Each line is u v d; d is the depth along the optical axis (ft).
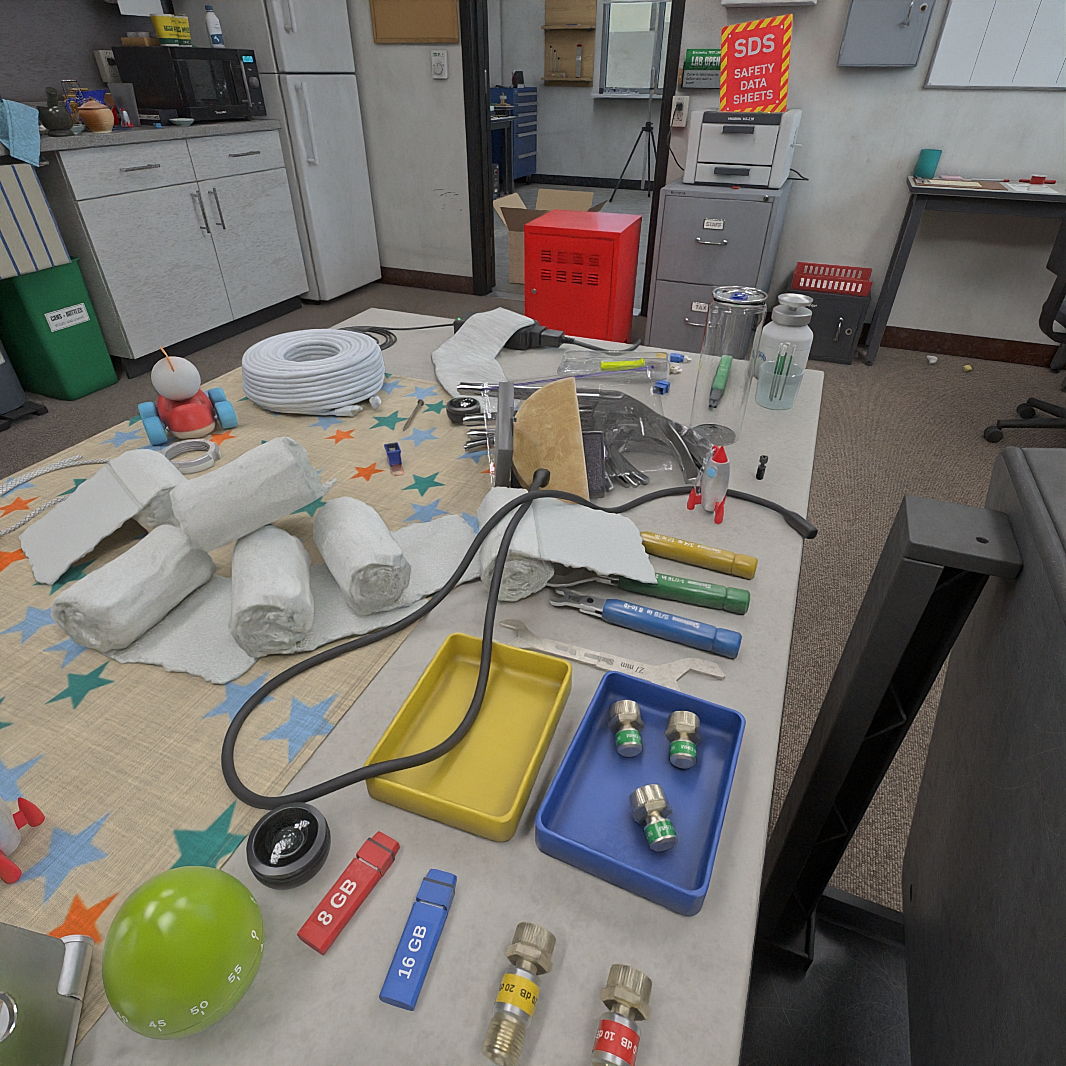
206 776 1.237
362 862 1.083
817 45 8.778
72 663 1.470
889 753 2.073
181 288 9.306
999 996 1.378
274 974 0.972
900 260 8.894
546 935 0.965
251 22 9.646
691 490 2.076
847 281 9.267
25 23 8.426
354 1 10.679
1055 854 1.140
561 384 2.025
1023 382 9.277
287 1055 0.893
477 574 1.719
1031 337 9.639
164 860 1.106
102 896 1.057
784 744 4.255
